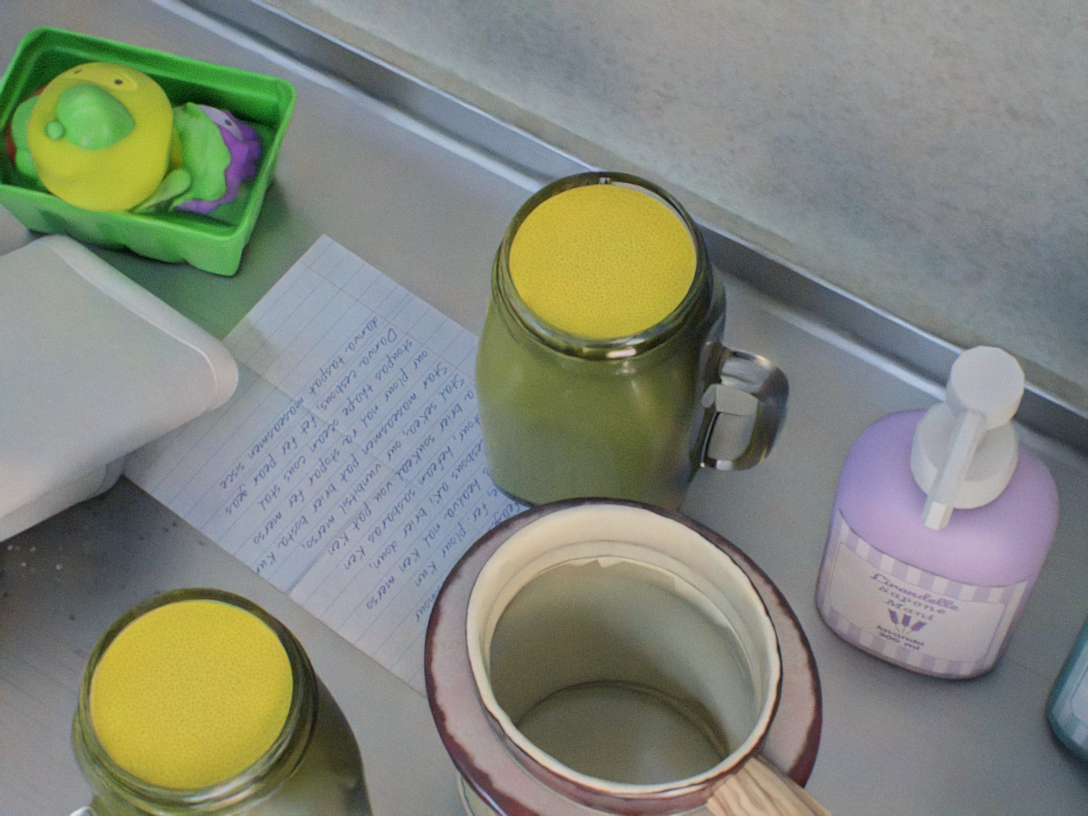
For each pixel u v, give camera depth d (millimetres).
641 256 758
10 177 885
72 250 866
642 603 752
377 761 813
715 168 921
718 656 744
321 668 830
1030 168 806
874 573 767
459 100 911
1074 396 908
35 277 846
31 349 817
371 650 832
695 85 881
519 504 858
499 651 758
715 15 837
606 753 807
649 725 811
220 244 863
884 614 789
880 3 779
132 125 823
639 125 926
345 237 915
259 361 888
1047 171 802
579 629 775
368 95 943
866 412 874
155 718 687
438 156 932
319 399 880
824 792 805
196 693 690
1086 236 820
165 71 903
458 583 706
